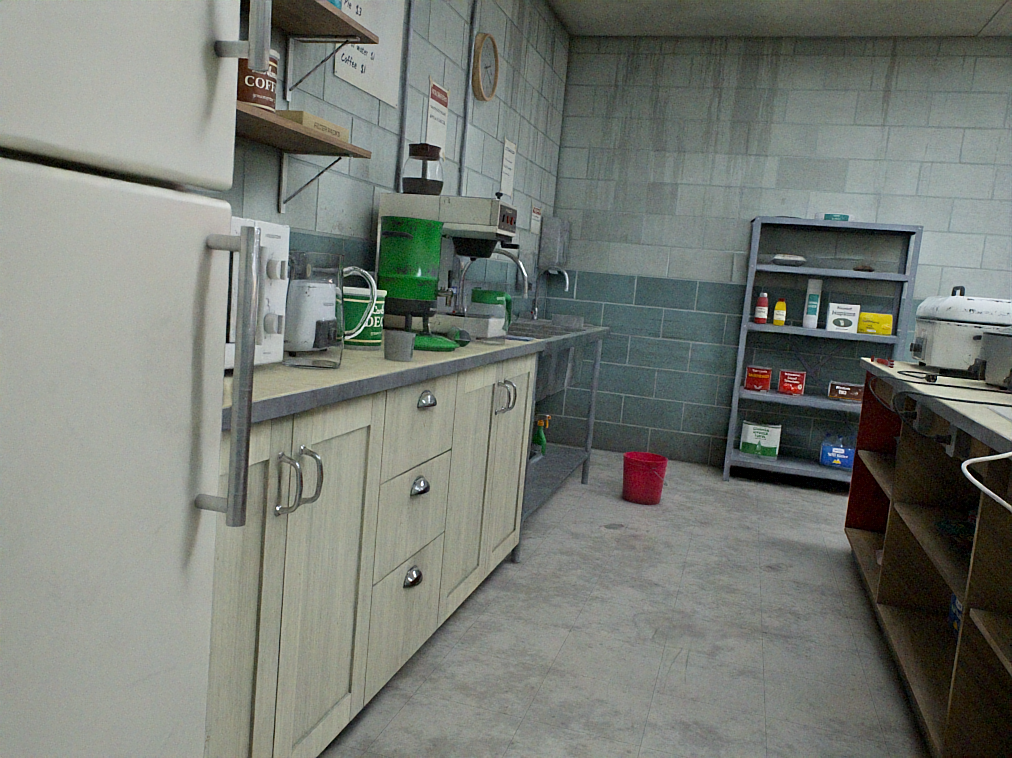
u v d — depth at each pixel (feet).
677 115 17.947
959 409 6.802
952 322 10.340
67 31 2.384
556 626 9.174
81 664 2.734
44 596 2.549
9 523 2.392
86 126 2.487
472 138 13.165
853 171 17.099
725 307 18.038
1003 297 16.566
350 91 9.222
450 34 11.792
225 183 3.155
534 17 15.639
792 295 17.639
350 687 6.223
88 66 2.469
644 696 7.791
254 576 4.770
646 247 18.385
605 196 18.532
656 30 17.501
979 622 6.021
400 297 8.558
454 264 12.757
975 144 16.454
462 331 8.399
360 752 6.505
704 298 18.142
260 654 4.889
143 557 2.959
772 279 17.721
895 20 15.714
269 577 4.879
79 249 2.515
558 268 17.339
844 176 17.151
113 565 2.819
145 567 2.976
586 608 9.756
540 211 17.678
